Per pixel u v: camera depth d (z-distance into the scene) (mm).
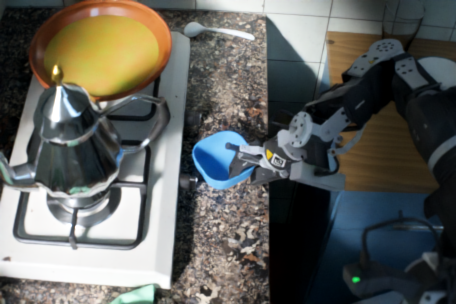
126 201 1138
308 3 1499
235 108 1356
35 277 1094
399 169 1335
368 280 646
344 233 1489
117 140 1037
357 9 1507
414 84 1052
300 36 1582
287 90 1734
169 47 1223
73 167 979
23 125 1223
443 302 669
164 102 1038
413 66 1097
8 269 1076
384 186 1321
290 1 1496
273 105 1781
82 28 1280
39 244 1067
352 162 1340
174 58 1336
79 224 1104
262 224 1203
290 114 1101
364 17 1525
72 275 1080
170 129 1237
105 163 1007
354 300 1772
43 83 1162
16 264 1061
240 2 1503
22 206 1108
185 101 1339
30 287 1107
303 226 1905
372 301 1583
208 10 1525
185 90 1316
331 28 1557
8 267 1070
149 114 1228
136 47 1254
